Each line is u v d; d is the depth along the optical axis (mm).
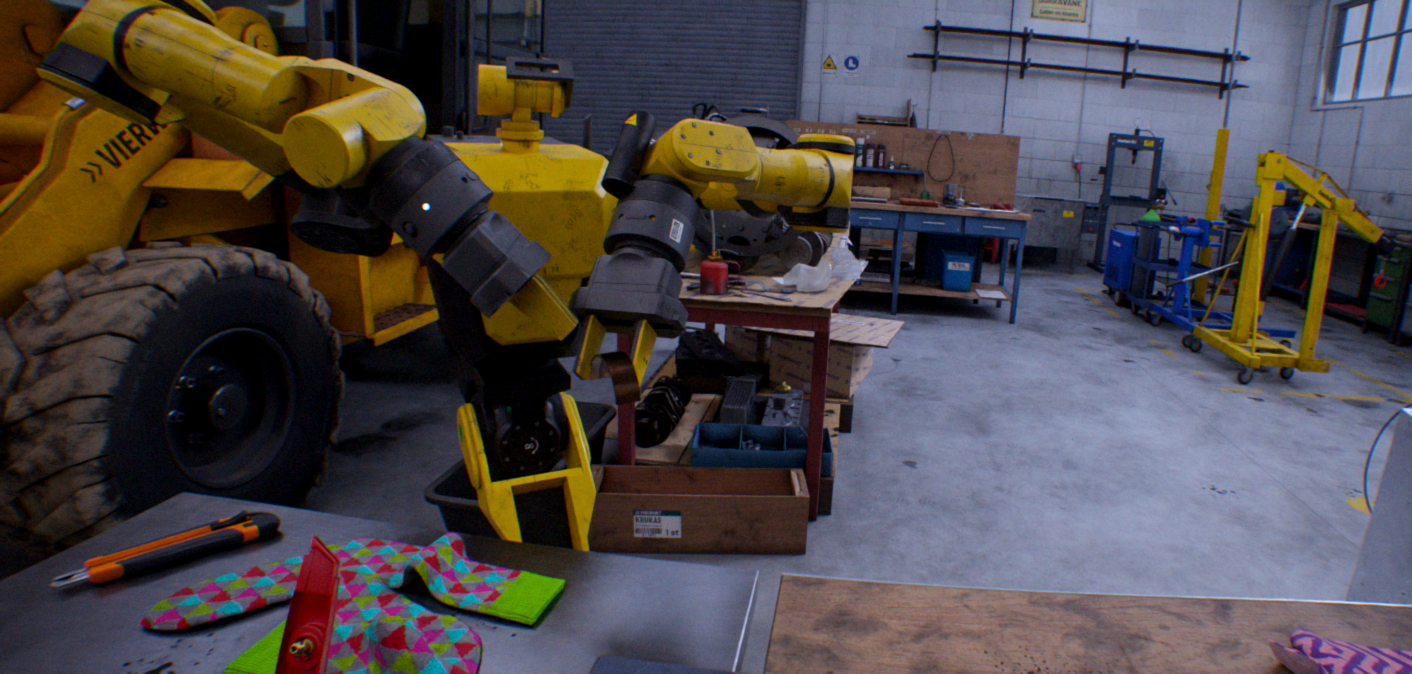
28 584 597
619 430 2582
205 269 1830
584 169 973
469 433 1039
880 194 6069
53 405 1524
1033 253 9434
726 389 3293
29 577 606
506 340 973
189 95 583
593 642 596
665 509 2298
